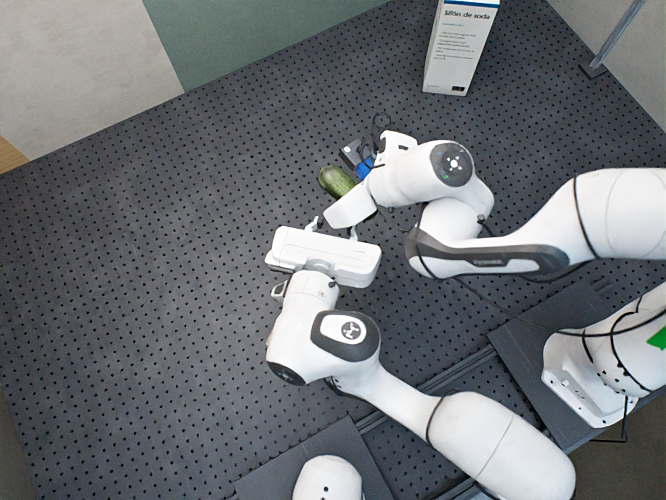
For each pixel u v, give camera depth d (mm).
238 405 1194
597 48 1931
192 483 1140
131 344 1245
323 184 1016
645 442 1916
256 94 1484
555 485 663
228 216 1356
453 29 1243
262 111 1464
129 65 1486
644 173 589
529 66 1504
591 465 1892
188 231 1343
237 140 1433
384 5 1588
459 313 1261
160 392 1206
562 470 673
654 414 1949
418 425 798
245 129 1445
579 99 1464
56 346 1246
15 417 1192
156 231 1344
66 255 1324
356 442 1130
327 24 1747
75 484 1143
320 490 750
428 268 782
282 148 1423
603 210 600
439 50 1315
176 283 1295
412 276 1294
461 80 1410
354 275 891
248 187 1384
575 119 1442
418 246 774
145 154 1421
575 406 1141
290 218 1352
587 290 1239
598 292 1243
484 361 1191
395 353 1230
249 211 1360
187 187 1386
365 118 1452
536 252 652
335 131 1439
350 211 890
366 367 801
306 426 1177
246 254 1319
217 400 1198
